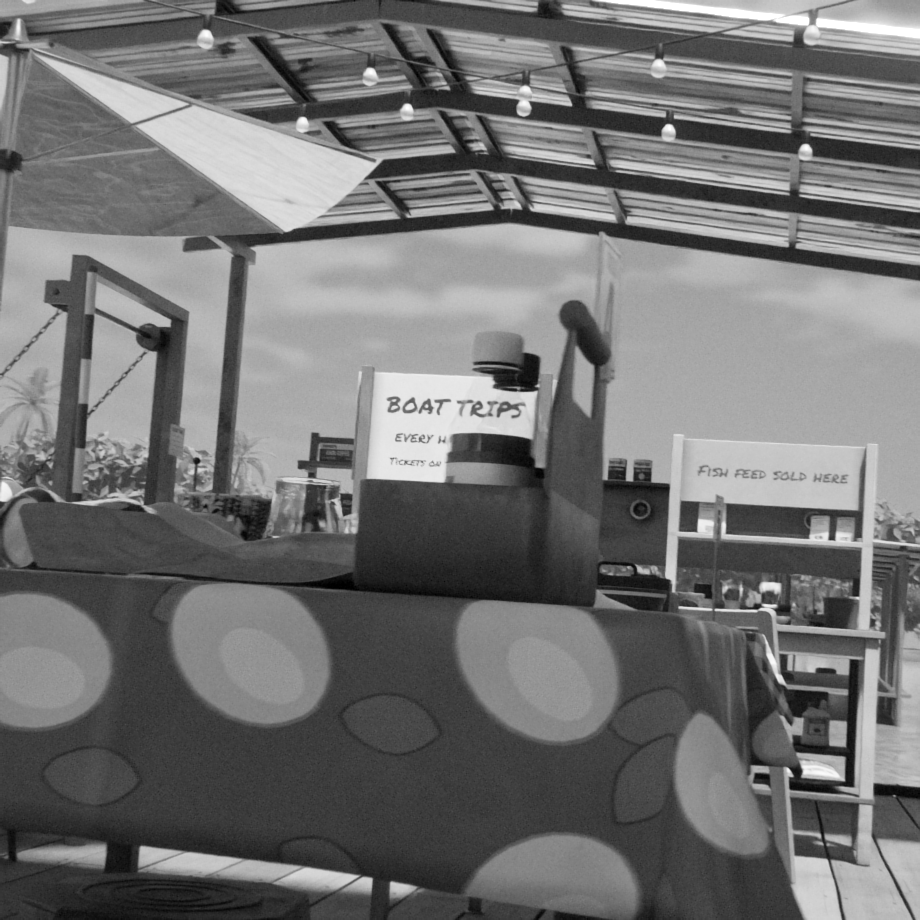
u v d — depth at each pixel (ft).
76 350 24.477
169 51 22.963
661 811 2.395
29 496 3.991
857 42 20.055
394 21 20.926
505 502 2.725
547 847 2.414
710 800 2.313
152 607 2.585
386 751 2.490
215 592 2.579
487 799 2.443
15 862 15.475
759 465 20.091
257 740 2.521
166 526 4.168
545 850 2.413
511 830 2.427
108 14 21.598
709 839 2.286
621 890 2.389
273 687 2.532
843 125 23.255
